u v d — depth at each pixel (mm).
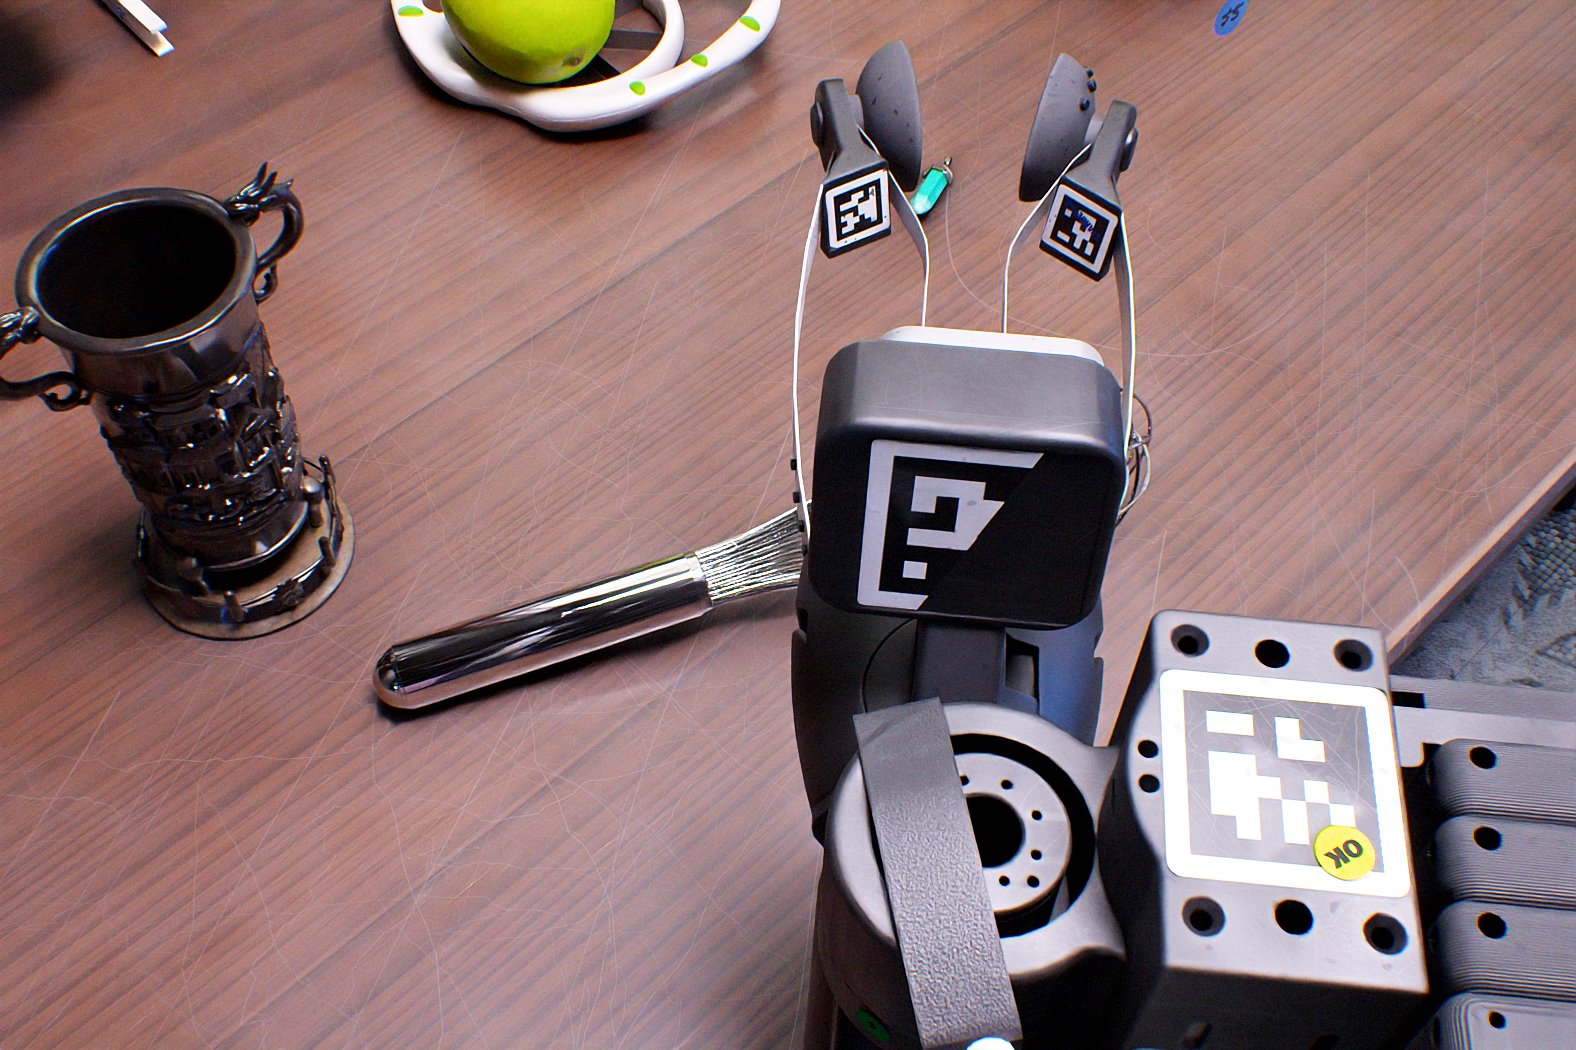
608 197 702
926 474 296
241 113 728
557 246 685
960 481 296
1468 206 706
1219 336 662
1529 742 239
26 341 470
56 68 743
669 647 576
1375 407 642
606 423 632
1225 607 588
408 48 727
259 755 550
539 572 593
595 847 533
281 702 561
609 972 509
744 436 629
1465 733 240
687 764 550
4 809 538
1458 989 212
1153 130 730
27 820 535
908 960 230
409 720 558
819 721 346
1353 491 618
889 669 342
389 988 506
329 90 738
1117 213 435
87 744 551
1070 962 233
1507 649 1461
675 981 508
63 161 709
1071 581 310
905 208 446
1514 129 734
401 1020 500
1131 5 779
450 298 668
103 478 614
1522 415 641
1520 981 210
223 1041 496
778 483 617
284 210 509
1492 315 670
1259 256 687
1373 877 215
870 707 339
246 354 502
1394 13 779
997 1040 224
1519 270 685
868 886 238
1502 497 618
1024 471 293
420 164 711
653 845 534
